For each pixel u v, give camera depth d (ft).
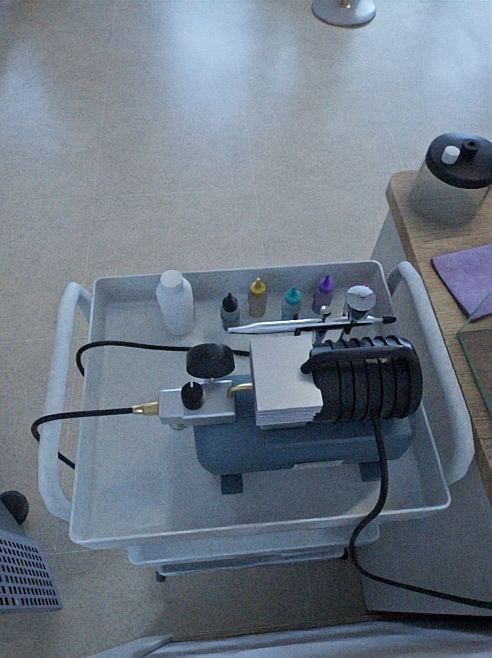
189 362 1.365
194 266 5.127
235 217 5.512
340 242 5.334
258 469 1.560
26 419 4.205
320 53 7.341
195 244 5.290
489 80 7.023
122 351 2.026
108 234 5.350
